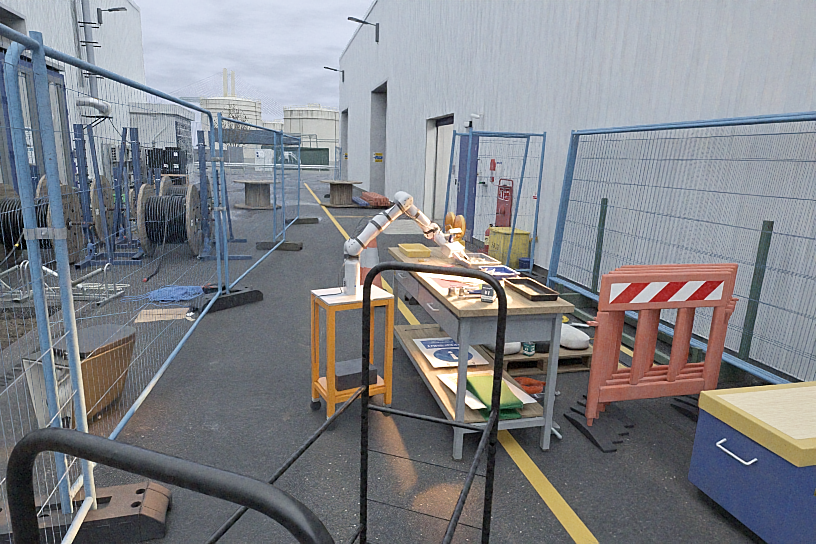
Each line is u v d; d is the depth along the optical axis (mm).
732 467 2302
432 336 4105
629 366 4174
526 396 2975
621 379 3199
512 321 2724
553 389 2840
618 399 3115
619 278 2922
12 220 6632
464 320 2619
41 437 638
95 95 17476
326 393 3087
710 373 3233
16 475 672
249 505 540
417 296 3467
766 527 2144
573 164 6206
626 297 2961
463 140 10364
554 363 2803
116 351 3098
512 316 2684
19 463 664
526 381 3772
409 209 3148
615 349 3297
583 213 5832
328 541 531
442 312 2924
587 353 4044
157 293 5641
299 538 526
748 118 3846
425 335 4123
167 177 8913
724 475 2345
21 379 3605
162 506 2242
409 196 3036
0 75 9125
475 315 2583
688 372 3388
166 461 582
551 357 2798
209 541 1092
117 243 8485
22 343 4262
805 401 2384
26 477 683
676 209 4522
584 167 5993
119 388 3188
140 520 2130
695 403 3458
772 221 3715
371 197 16707
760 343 3722
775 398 2405
